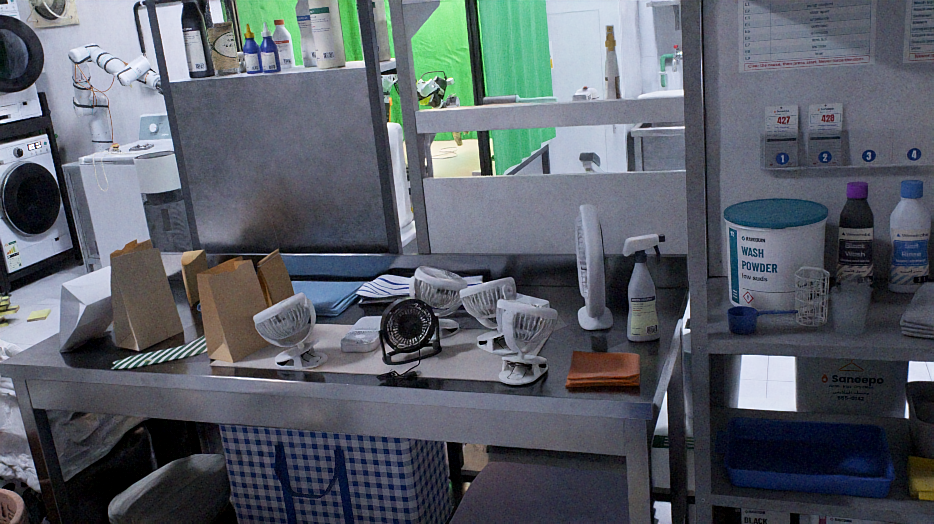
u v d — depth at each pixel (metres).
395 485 2.387
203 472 2.741
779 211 2.089
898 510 1.939
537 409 1.866
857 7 2.053
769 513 2.315
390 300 2.490
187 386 2.166
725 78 2.194
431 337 2.128
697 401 2.010
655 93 2.529
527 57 4.169
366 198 2.695
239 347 2.208
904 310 2.015
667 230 2.428
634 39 4.837
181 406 2.216
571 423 1.869
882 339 1.878
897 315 1.992
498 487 2.414
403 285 2.589
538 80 4.394
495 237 2.602
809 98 2.145
